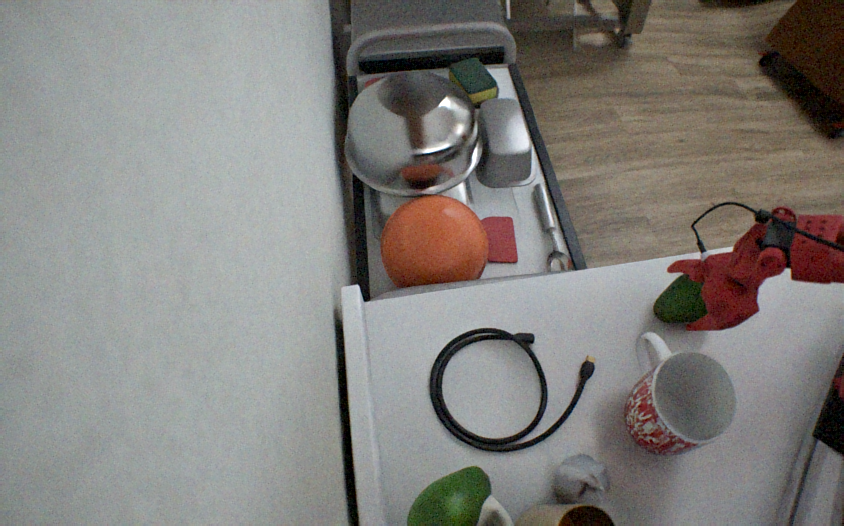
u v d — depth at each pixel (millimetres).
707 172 1825
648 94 2070
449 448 449
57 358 81
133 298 117
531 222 766
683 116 1998
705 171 1827
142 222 127
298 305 321
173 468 121
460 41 1000
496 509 386
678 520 406
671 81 2129
